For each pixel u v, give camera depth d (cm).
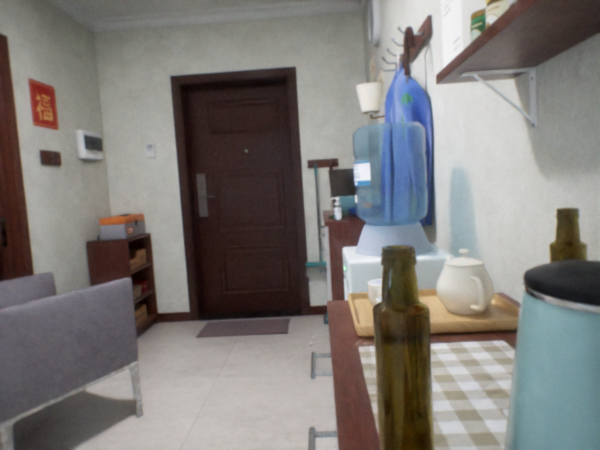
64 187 329.9
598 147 73.0
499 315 90.4
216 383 271.9
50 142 315.6
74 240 339.2
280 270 416.4
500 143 111.5
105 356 216.9
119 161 397.6
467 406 56.8
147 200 399.5
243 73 384.9
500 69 91.6
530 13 60.1
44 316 191.7
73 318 202.8
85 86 368.9
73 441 216.9
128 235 359.2
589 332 24.5
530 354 28.0
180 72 388.4
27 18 297.7
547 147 89.0
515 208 105.1
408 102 178.1
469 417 54.2
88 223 361.2
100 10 365.0
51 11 326.1
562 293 25.8
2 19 273.3
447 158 157.1
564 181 83.6
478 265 91.5
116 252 351.4
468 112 133.2
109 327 218.8
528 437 27.8
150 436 217.1
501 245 114.5
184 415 235.4
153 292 402.7
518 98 100.3
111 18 379.8
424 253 142.0
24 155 286.7
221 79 386.2
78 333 204.7
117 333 222.9
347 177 302.9
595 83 72.8
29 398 185.9
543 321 27.0
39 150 302.3
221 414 234.1
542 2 56.4
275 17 380.2
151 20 382.6
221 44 384.7
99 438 218.1
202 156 410.9
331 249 255.0
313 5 374.1
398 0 225.7
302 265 397.1
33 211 292.5
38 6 310.7
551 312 26.5
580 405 24.8
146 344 350.1
